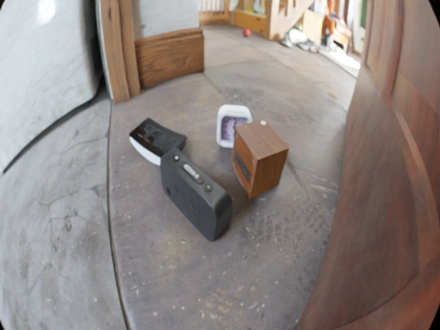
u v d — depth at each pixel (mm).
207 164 410
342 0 2579
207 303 230
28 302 107
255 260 275
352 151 323
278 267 265
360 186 199
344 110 669
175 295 235
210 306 227
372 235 109
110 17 409
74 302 179
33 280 153
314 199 355
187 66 730
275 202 348
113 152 430
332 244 235
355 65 1845
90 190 344
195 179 278
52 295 163
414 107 67
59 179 355
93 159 410
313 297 195
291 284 243
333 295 137
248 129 345
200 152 435
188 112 548
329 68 1168
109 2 374
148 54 610
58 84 446
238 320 214
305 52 1395
